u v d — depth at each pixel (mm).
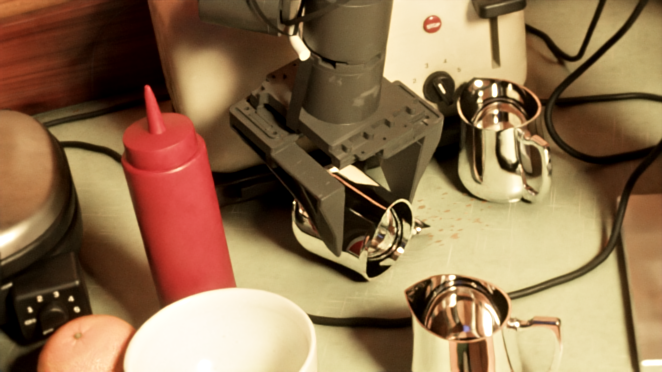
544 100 1117
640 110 1103
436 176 1060
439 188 1045
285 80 905
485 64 1037
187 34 961
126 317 958
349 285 956
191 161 819
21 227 915
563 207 1002
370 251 981
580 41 1216
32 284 912
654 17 1238
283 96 894
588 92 1138
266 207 1054
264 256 999
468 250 972
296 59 928
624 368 845
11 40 1187
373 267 966
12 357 936
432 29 1004
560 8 1277
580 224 981
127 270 1007
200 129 1007
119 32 1212
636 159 1043
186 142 816
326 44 831
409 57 1015
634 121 1090
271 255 999
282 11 830
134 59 1230
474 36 1021
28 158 970
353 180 946
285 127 900
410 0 989
